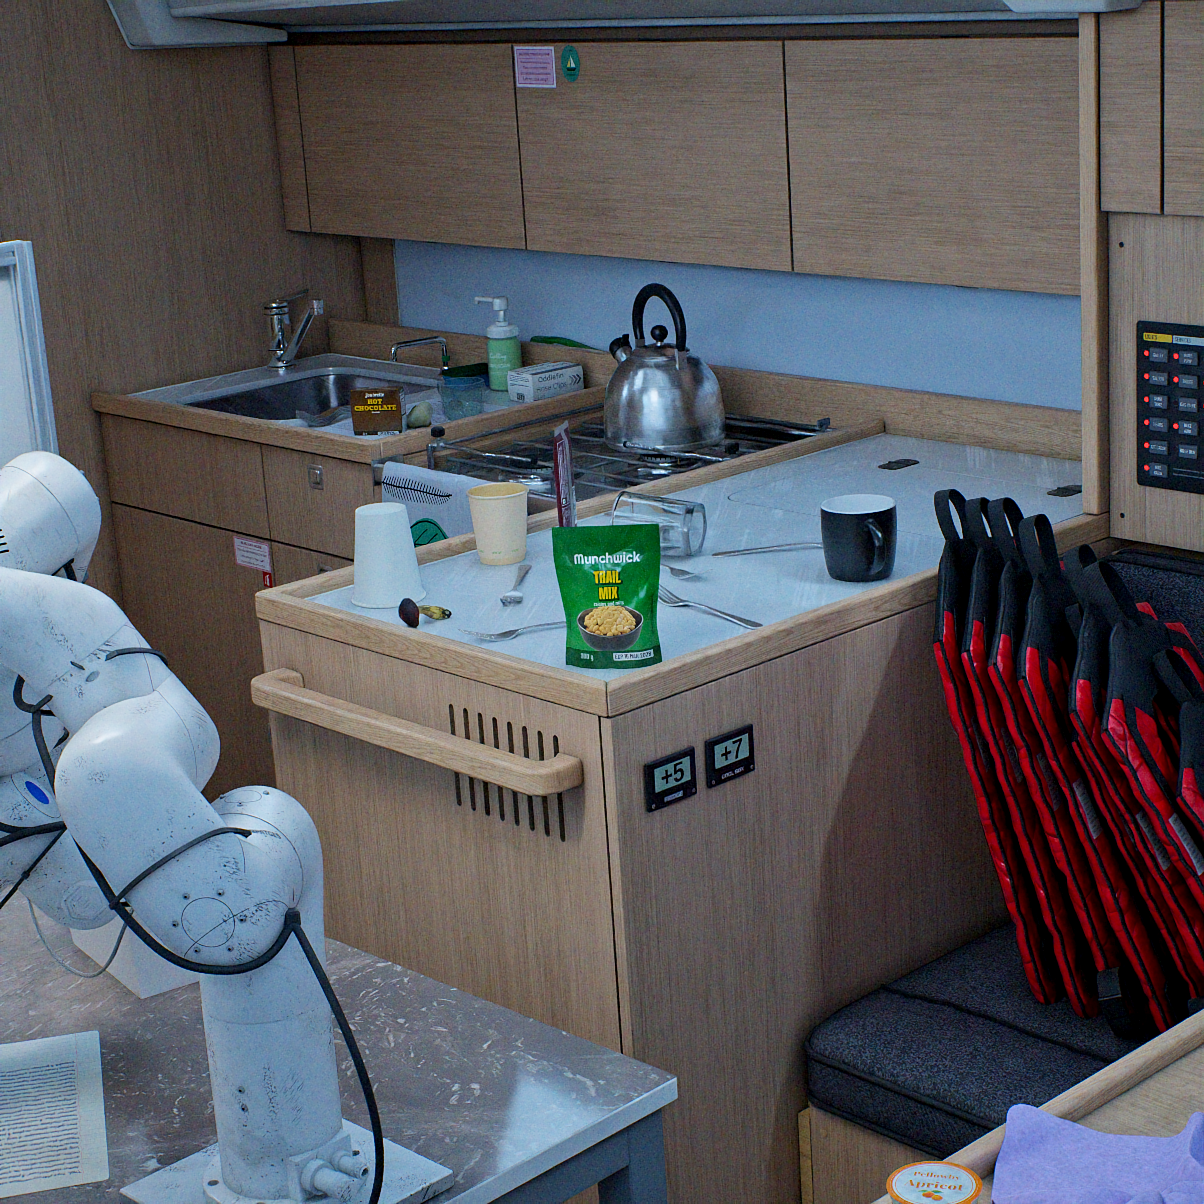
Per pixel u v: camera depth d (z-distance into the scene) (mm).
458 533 3548
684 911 2574
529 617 2777
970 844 2908
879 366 3724
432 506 3593
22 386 2429
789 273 3818
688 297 3999
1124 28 2793
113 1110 1996
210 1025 1770
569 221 3908
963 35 3343
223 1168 1812
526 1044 2064
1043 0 2777
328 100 4306
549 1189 1914
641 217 3782
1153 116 2792
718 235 3667
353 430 3838
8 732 1872
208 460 4056
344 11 4014
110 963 2176
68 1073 2065
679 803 2541
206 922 1651
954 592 2676
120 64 4203
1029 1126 1887
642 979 2545
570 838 2545
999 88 3216
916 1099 2588
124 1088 2033
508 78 3936
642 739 2486
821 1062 2687
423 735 2598
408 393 4327
